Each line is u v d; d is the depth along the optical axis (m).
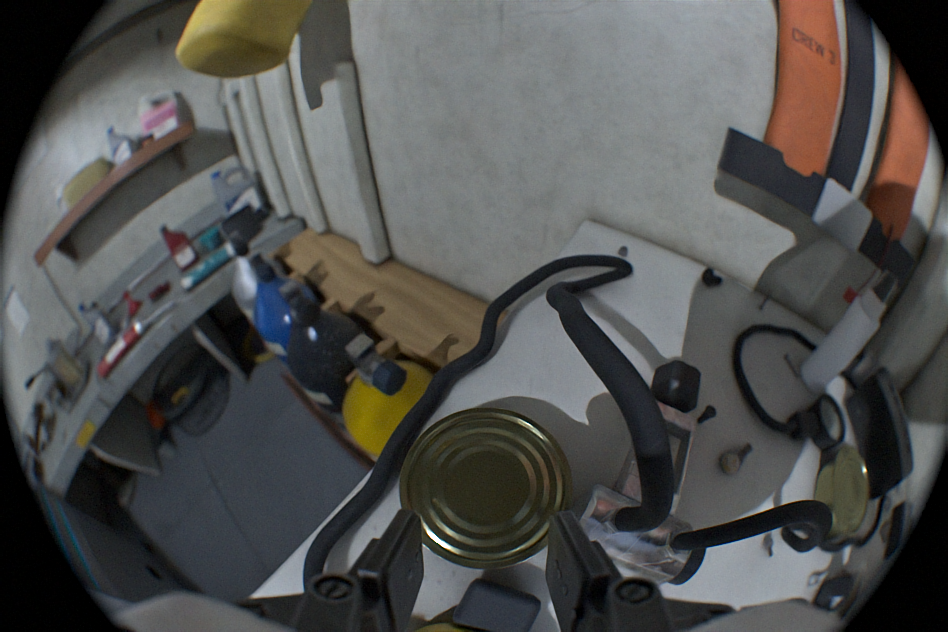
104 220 0.512
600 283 0.279
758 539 0.100
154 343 0.575
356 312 0.634
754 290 0.288
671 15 0.158
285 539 0.678
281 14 0.224
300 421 1.027
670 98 0.228
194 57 0.186
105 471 0.427
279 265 0.759
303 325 0.472
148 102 0.444
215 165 0.976
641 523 0.081
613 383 0.087
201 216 1.020
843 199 0.114
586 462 0.168
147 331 0.581
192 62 0.196
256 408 1.047
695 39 0.163
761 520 0.052
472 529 0.122
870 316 0.098
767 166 0.166
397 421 0.401
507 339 0.244
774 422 0.150
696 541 0.070
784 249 0.231
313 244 0.853
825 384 0.156
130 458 0.520
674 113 0.237
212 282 0.738
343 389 0.536
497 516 0.127
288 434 0.980
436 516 0.126
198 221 1.014
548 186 0.398
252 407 1.048
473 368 0.224
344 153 0.523
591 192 0.365
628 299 0.275
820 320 0.226
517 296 0.246
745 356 0.215
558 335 0.245
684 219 0.307
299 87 0.538
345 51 0.404
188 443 0.856
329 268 0.755
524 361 0.228
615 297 0.277
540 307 0.269
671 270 0.309
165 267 0.865
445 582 0.118
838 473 0.086
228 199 0.867
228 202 0.873
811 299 0.227
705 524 0.123
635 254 0.331
